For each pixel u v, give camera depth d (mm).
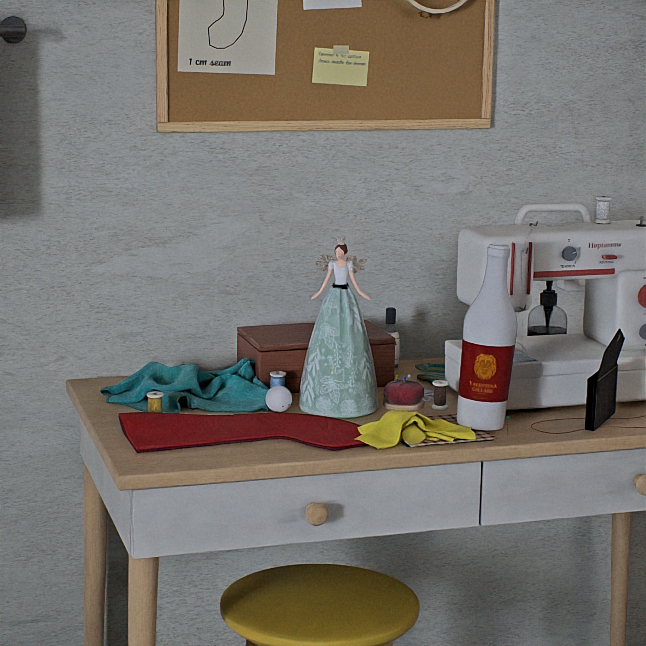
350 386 2373
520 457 2257
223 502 2145
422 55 2665
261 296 2680
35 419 2607
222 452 2194
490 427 2305
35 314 2569
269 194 2645
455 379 2504
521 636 2987
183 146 2582
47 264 2557
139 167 2568
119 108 2537
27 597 2670
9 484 2618
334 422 2331
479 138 2738
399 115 2676
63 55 2492
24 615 2676
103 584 2629
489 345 2275
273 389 2393
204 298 2650
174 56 2538
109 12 2499
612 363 2375
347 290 2388
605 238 2441
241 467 2130
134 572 2159
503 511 2281
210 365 2679
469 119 2710
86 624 2640
